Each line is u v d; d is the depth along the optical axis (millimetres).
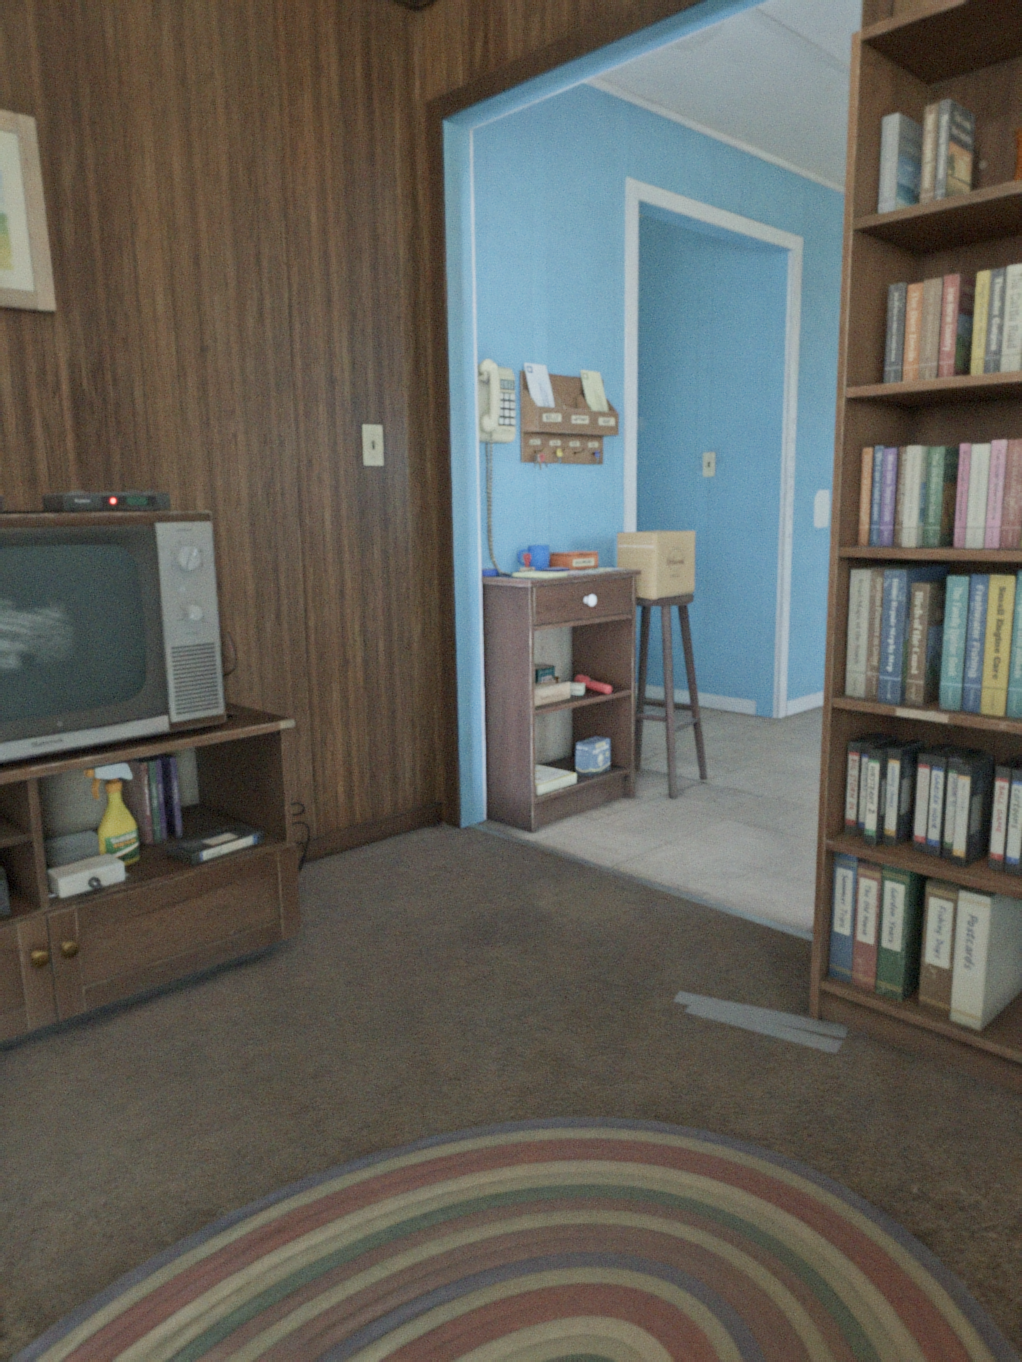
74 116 2173
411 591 2999
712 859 2811
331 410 2723
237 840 2153
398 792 3054
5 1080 1773
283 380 2609
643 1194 1444
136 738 1999
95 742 1876
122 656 1892
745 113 3604
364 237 2733
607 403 3469
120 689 1900
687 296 4664
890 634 1735
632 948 2257
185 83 2336
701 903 2501
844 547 1760
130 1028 1945
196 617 1967
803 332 4389
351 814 2936
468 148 2826
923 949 1785
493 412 3018
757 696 4682
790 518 4473
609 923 2393
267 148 2501
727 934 2321
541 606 2967
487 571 3072
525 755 3034
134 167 2276
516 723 3044
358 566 2848
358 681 2897
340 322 2711
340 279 2695
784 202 4163
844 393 1717
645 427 4944
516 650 3000
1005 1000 1804
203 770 2468
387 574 2925
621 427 3593
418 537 2991
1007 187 1491
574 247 3315
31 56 2100
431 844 2975
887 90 1697
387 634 2951
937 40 1621
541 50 2452
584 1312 1235
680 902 2512
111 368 2293
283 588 2683
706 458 4703
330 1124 1631
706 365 4640
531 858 2843
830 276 4494
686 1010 1975
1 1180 1507
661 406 4857
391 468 2890
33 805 1819
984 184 1755
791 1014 1953
